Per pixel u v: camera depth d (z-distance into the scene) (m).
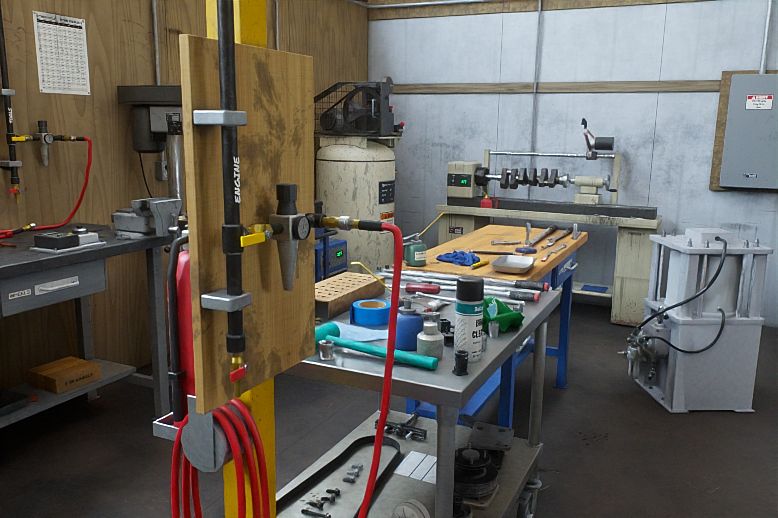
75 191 3.371
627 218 4.664
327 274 4.217
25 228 2.972
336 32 5.439
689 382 3.395
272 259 1.338
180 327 1.372
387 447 2.360
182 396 1.389
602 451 2.995
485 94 5.556
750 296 3.346
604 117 5.187
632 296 4.812
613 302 4.877
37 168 3.172
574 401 3.533
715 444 3.084
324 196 5.023
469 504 1.995
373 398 3.525
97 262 2.765
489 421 3.276
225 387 1.244
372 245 5.038
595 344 4.467
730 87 4.761
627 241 4.762
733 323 3.340
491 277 2.522
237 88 1.191
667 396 3.467
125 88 3.463
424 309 1.949
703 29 4.801
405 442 2.400
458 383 1.472
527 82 5.380
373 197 4.969
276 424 3.204
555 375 3.897
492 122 5.571
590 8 5.098
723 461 2.928
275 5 4.643
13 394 2.875
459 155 5.743
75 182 3.366
